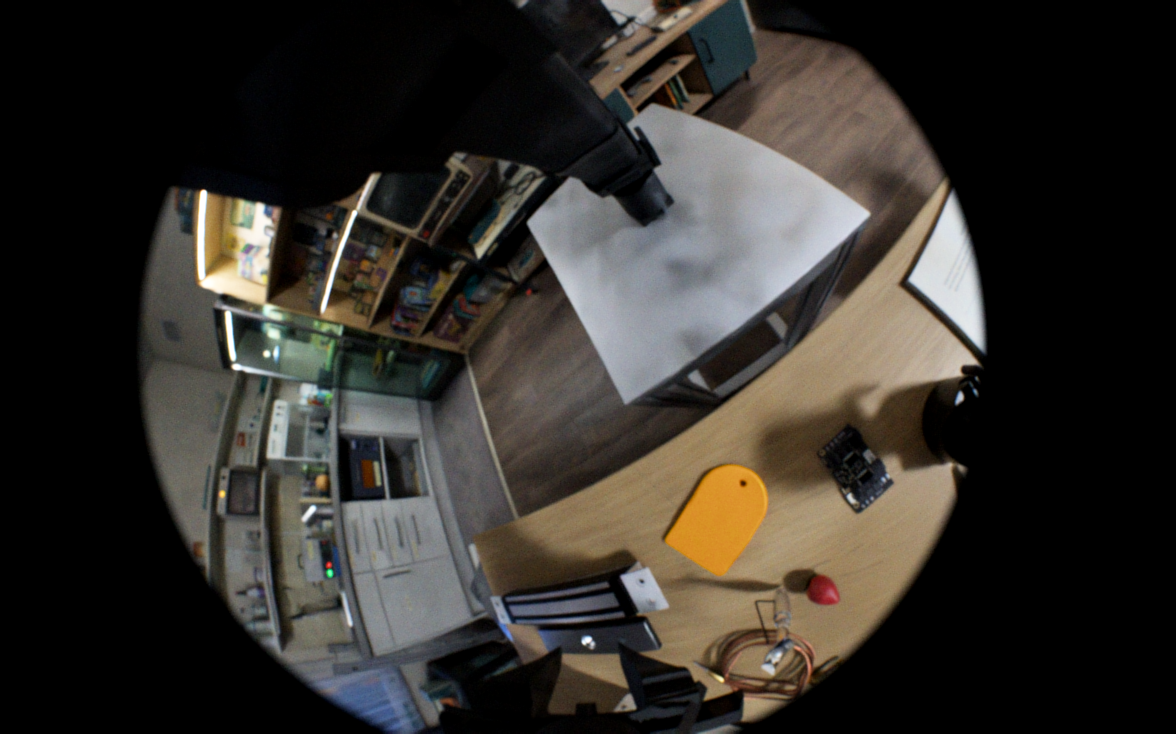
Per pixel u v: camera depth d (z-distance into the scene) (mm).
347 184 54
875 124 432
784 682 76
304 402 1456
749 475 167
